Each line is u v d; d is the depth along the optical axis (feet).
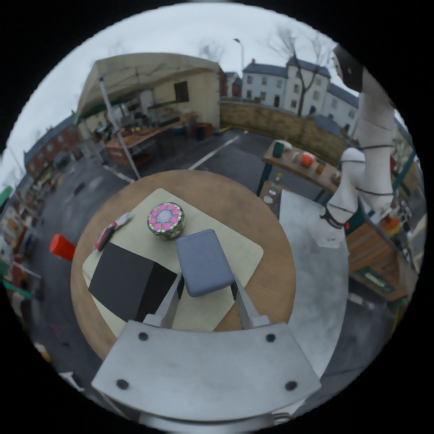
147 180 1.377
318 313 0.815
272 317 0.557
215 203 1.096
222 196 1.142
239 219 0.987
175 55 2.735
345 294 0.823
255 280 0.712
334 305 0.800
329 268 1.099
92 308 0.546
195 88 7.863
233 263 0.778
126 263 0.450
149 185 1.313
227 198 1.124
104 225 1.019
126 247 0.866
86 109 4.836
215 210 1.051
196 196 1.158
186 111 9.571
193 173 1.380
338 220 0.980
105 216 1.089
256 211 1.026
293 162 1.991
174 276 0.699
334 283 0.967
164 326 0.230
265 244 0.850
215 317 0.587
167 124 6.542
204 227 0.947
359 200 1.612
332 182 1.660
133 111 13.106
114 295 0.363
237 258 0.796
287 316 0.542
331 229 1.105
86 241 0.910
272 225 0.938
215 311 0.609
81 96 2.402
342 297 0.817
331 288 0.943
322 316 0.775
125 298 0.363
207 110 9.582
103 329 0.465
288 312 0.556
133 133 6.139
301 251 1.300
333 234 1.124
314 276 1.090
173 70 6.163
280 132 10.355
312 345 0.589
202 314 0.601
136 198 1.204
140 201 1.171
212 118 10.120
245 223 0.963
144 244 0.881
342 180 0.830
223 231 0.920
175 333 0.175
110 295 0.361
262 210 1.029
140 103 11.341
